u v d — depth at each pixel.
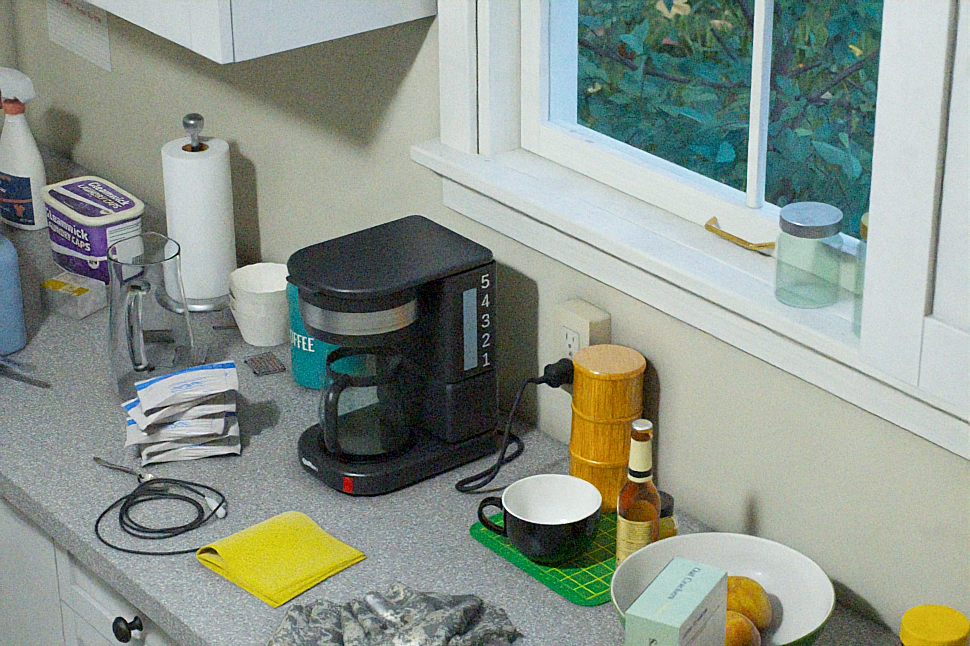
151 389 2.885
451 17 2.855
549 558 2.630
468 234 2.989
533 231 2.845
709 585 2.235
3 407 3.047
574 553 2.632
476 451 2.889
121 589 2.676
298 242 3.357
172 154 3.258
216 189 3.272
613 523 2.747
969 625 2.332
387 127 3.075
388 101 3.055
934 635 2.316
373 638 2.492
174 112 3.556
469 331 2.807
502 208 2.886
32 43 3.904
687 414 2.719
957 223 1.838
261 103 3.330
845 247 2.507
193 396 2.866
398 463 2.820
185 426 2.886
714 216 2.656
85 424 3.000
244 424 2.997
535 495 2.710
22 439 2.962
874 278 1.922
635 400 2.722
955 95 1.801
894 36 1.825
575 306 2.805
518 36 2.865
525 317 2.937
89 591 2.883
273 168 3.355
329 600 2.596
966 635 2.319
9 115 3.554
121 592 2.679
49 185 3.472
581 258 2.780
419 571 2.653
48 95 3.910
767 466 2.626
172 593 2.612
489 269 2.793
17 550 3.047
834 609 2.571
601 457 2.737
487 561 2.672
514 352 2.980
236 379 2.888
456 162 2.885
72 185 3.475
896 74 1.835
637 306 2.739
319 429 2.905
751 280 2.539
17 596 3.096
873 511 2.500
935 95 1.807
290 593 2.601
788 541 2.633
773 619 2.504
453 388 2.826
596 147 2.803
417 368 2.872
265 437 2.962
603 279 2.756
